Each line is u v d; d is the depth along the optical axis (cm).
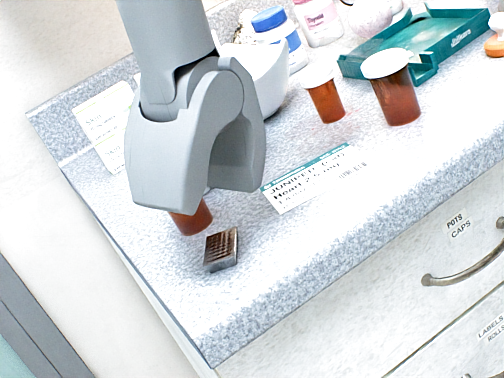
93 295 115.6
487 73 69.6
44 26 100.9
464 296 67.6
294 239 57.8
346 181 62.7
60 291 112.8
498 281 69.3
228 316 53.0
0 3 97.4
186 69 51.8
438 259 64.6
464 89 68.7
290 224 60.3
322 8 98.2
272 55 87.7
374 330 63.4
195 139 50.4
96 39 104.8
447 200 63.2
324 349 61.2
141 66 52.1
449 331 68.0
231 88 53.0
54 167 107.1
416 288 64.3
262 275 55.2
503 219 66.6
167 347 124.7
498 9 81.5
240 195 69.6
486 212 65.9
